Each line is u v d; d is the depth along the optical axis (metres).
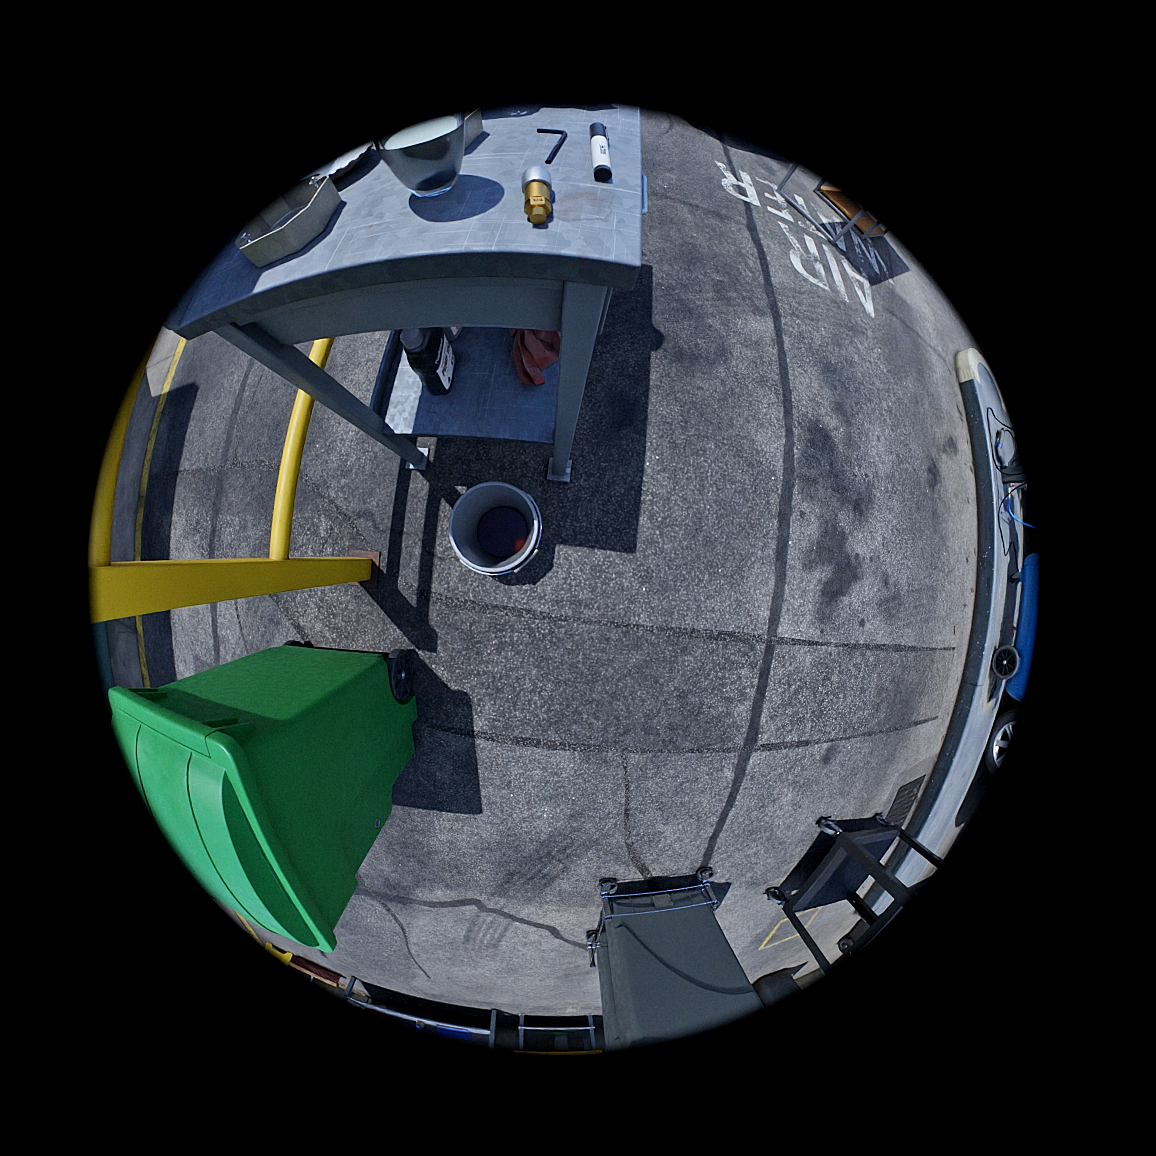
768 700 1.125
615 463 1.052
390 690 0.877
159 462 0.937
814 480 1.087
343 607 1.036
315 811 0.455
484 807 1.102
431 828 1.100
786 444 1.074
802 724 1.142
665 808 1.135
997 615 1.053
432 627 1.054
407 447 0.886
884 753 1.197
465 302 0.302
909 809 1.260
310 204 0.136
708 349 1.041
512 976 1.193
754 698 1.121
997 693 1.105
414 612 1.049
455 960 1.168
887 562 1.126
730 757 1.134
